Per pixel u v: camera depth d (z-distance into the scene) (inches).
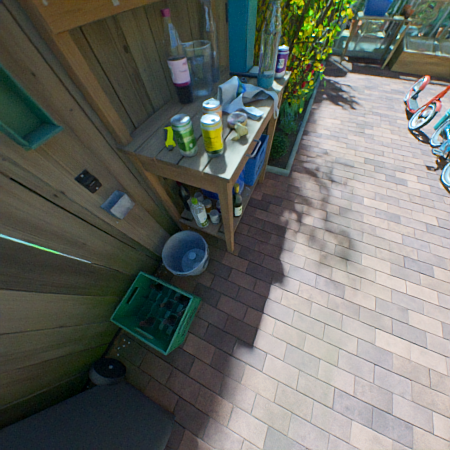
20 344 20.49
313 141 73.73
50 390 26.80
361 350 36.08
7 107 12.86
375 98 90.84
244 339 38.41
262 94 27.93
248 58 30.37
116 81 21.08
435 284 41.78
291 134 75.85
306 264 46.42
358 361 35.13
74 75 15.53
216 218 39.01
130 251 34.80
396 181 59.72
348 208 54.95
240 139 22.18
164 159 20.95
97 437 20.73
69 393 31.07
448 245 46.73
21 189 16.25
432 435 28.70
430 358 34.48
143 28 21.62
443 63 96.67
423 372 33.39
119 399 28.59
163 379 35.42
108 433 21.96
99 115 19.38
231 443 30.08
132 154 22.70
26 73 13.82
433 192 56.47
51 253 20.88
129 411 27.20
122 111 23.27
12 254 17.21
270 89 29.32
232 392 33.84
